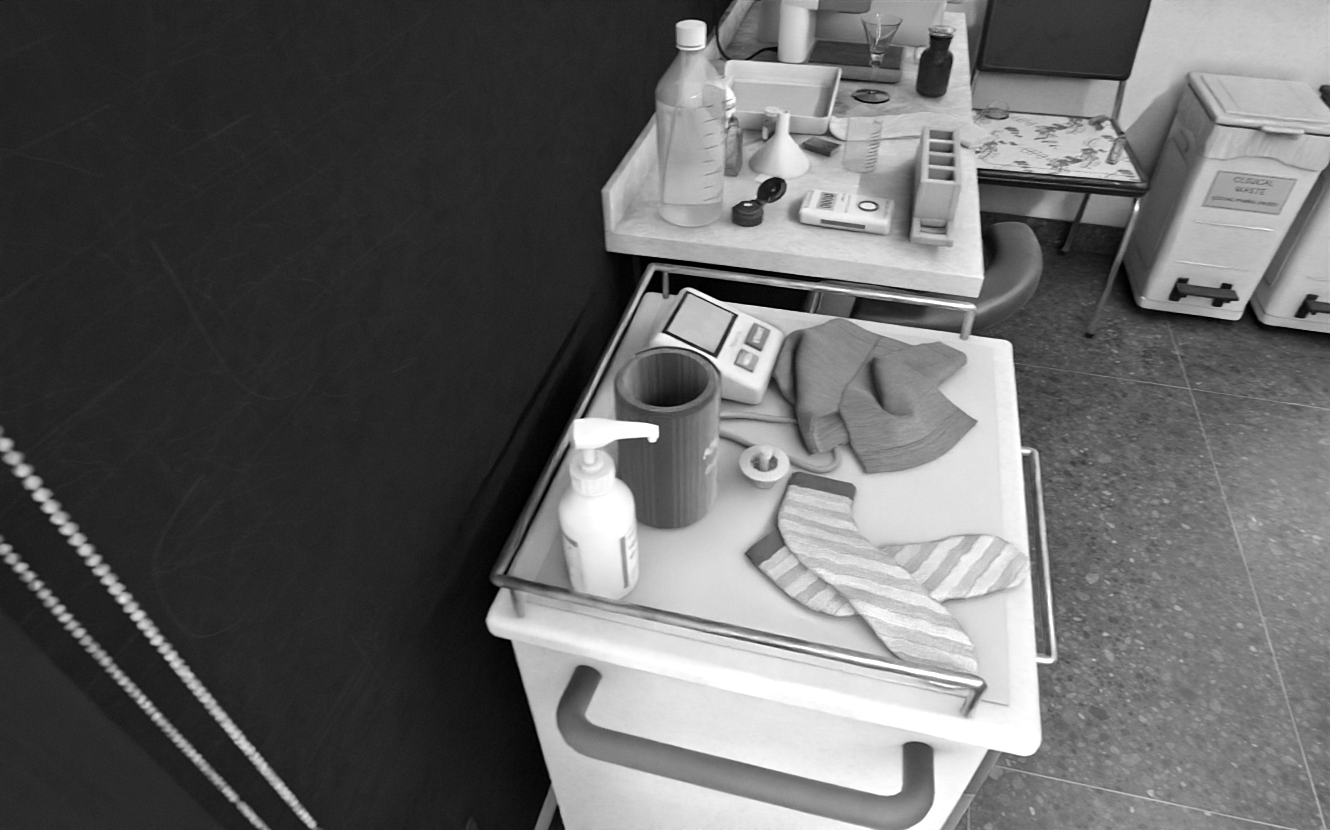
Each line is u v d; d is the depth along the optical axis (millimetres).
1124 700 1489
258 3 417
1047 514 1832
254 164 436
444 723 807
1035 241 1186
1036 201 2607
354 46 501
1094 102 2360
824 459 770
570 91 866
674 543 701
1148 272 2320
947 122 1275
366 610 627
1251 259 2180
